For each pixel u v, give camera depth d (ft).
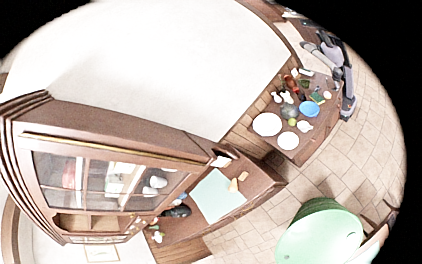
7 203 1.281
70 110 1.103
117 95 1.616
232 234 5.406
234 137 3.288
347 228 0.791
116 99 1.661
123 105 1.787
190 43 1.193
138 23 0.644
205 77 1.814
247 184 2.687
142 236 5.341
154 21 0.671
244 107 2.614
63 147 0.862
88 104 1.525
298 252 1.369
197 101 2.179
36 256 1.598
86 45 0.706
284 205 4.049
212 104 2.325
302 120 2.029
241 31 0.975
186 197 4.104
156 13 0.499
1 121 0.320
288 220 3.721
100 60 1.040
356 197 1.741
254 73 1.912
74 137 0.910
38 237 2.392
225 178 3.163
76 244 3.019
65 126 0.827
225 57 1.524
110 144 1.122
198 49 1.319
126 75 1.407
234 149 3.110
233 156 2.853
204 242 6.477
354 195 1.839
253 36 1.071
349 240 0.595
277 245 1.769
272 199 4.509
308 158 3.330
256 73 1.918
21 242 1.279
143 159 1.327
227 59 1.566
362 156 1.717
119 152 1.155
